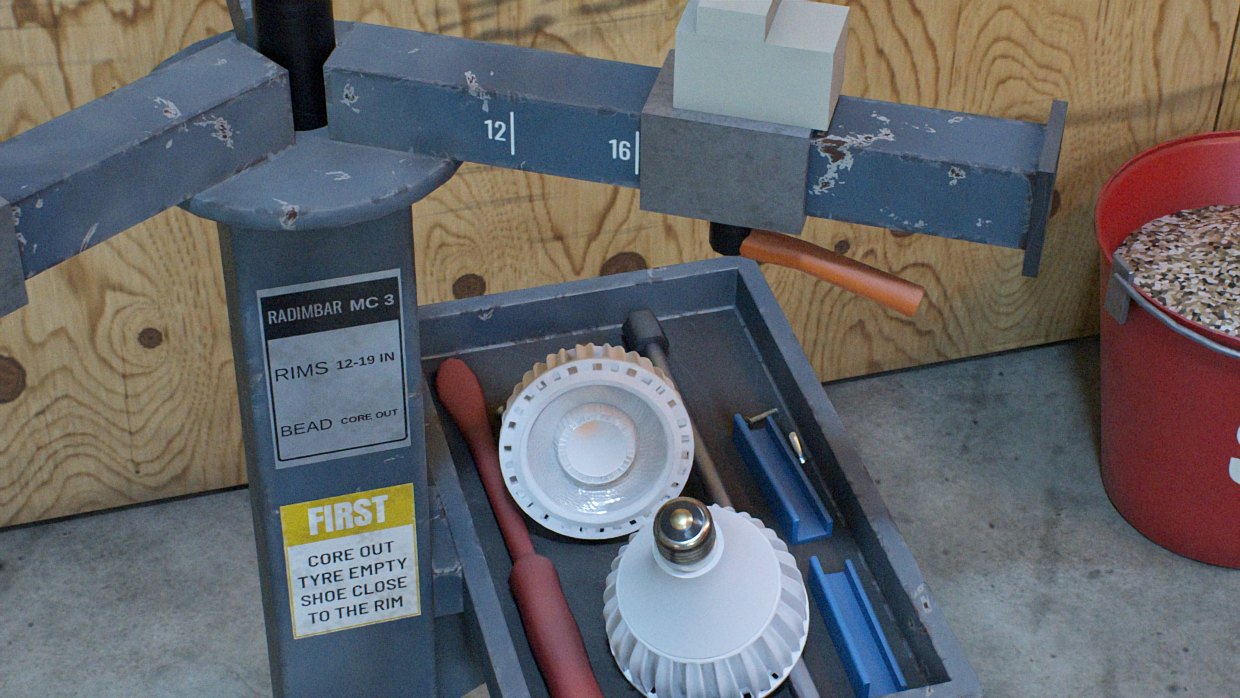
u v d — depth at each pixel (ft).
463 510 3.760
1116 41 6.323
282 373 3.298
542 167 3.072
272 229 3.023
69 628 6.075
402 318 3.296
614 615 3.513
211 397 6.223
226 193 3.034
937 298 6.728
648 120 2.960
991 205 2.935
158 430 6.243
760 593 3.434
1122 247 6.287
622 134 3.008
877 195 2.968
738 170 2.973
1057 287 6.832
